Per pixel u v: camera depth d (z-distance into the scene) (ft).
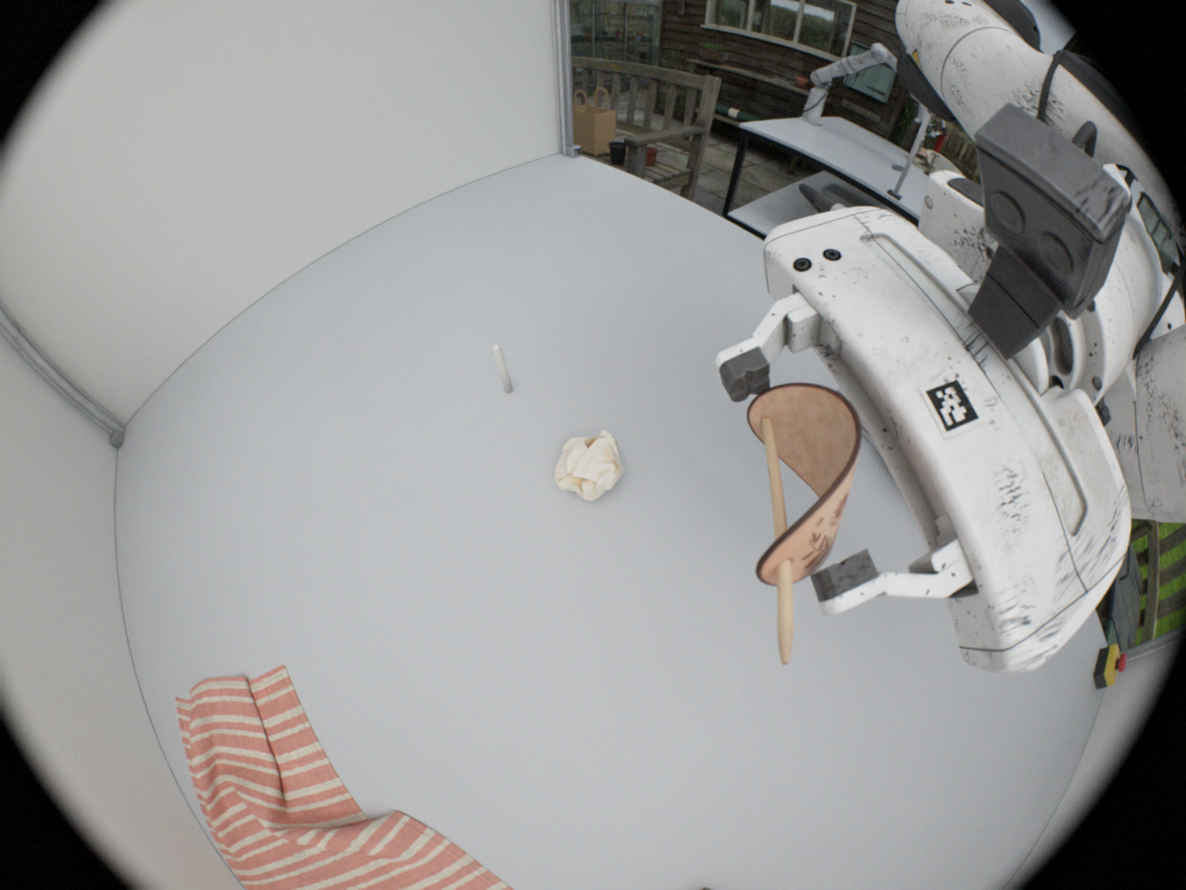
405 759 0.784
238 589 1.016
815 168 8.301
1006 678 0.657
